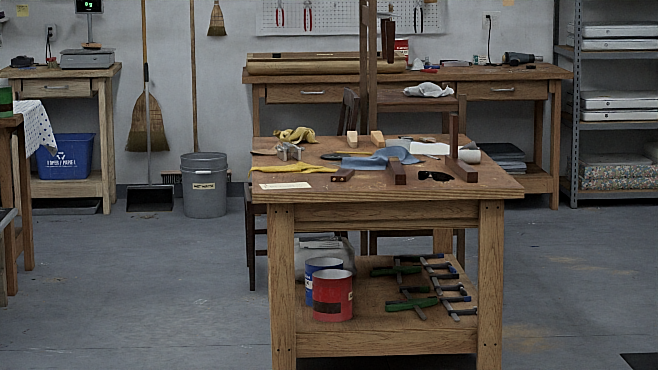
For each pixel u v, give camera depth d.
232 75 8.395
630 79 8.547
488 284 4.787
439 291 5.319
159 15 8.297
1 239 5.900
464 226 4.819
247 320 5.719
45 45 8.291
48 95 7.859
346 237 6.200
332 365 5.095
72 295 6.153
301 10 8.316
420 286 5.349
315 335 4.825
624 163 8.133
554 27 8.414
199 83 8.392
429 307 5.128
